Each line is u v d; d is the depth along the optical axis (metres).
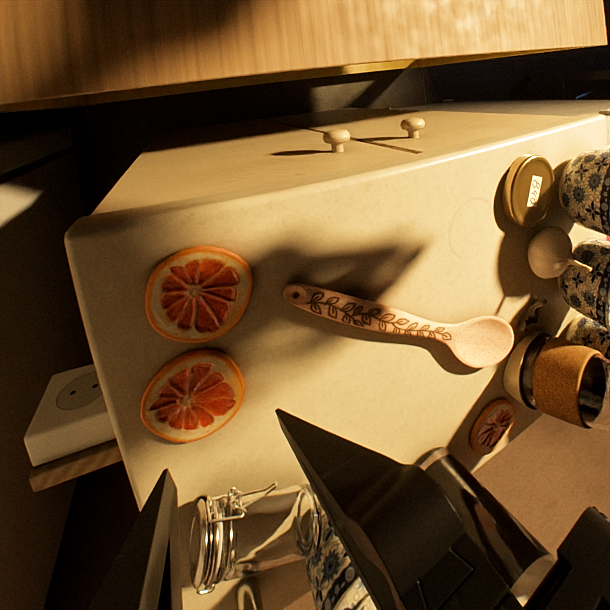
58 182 0.728
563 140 0.421
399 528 0.062
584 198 0.370
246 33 0.369
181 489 0.216
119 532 0.463
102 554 0.431
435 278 0.326
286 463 0.255
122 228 0.207
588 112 0.750
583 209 0.372
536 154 0.382
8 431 0.379
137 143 0.989
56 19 0.284
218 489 0.228
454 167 0.334
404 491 0.069
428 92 1.490
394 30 0.455
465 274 0.344
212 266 0.229
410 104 1.447
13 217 0.510
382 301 0.298
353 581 0.199
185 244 0.225
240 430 0.238
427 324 0.306
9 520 0.335
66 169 0.790
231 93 1.123
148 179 0.346
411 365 0.315
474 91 1.616
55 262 0.640
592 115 0.475
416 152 0.390
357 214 0.286
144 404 0.201
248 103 1.149
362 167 0.315
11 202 0.511
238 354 0.239
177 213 0.225
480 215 0.352
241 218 0.243
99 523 0.474
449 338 0.321
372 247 0.293
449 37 0.498
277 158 0.416
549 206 0.388
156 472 0.209
